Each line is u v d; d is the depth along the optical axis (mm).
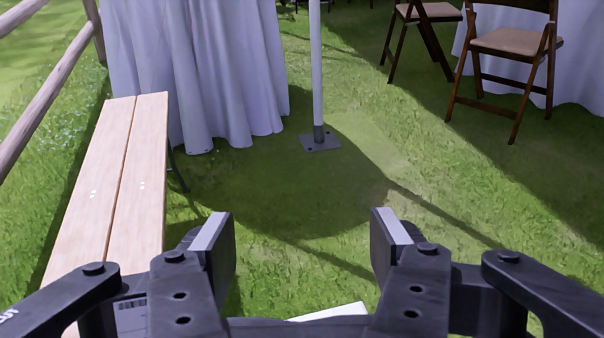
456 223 1706
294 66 3384
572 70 2412
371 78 3082
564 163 2015
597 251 1532
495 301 99
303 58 3540
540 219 1698
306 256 1594
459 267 109
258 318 84
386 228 128
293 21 4619
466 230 1668
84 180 1283
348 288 1454
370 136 2351
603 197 1768
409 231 136
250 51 2195
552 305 81
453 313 103
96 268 100
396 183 1960
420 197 1863
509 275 93
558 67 2381
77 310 89
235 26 2132
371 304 1373
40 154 2373
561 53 2345
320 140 2294
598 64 2349
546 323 83
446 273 85
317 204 1857
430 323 68
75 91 3146
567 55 2340
